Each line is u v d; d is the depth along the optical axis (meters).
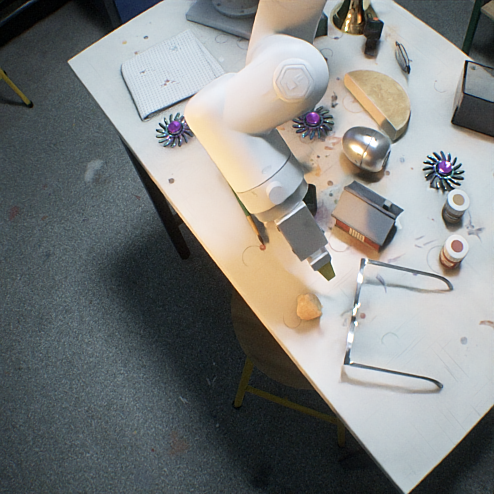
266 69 0.446
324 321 0.652
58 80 2.165
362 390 0.609
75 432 1.489
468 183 0.717
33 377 1.578
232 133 0.477
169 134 0.790
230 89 0.462
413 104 0.788
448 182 0.707
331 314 0.655
